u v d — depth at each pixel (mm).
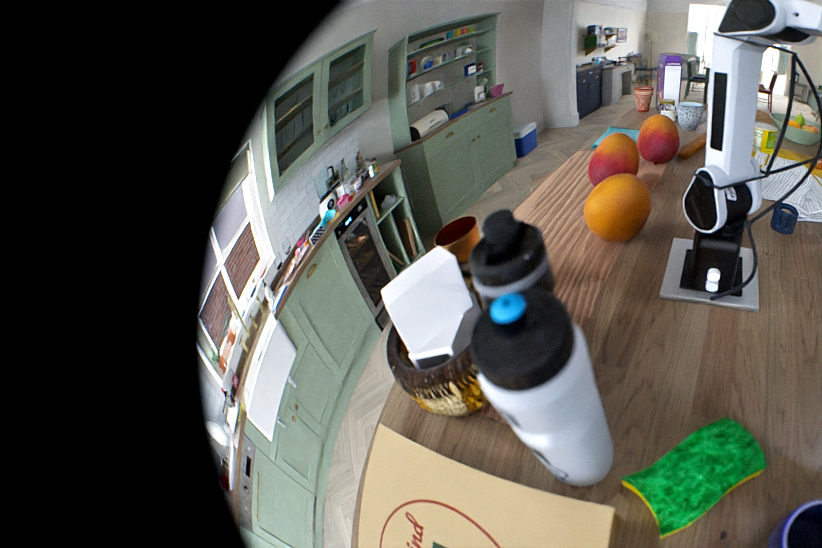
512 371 165
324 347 915
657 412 394
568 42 2590
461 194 2168
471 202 2380
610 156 600
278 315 456
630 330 464
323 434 849
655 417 390
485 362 166
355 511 227
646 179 736
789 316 497
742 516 322
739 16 193
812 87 299
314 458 708
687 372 429
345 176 950
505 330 173
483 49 1547
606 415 387
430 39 941
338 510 734
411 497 245
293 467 466
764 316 494
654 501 305
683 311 490
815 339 473
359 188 991
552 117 3550
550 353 174
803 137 993
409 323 280
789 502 331
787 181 758
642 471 327
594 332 459
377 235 1248
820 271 570
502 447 349
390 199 1313
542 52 2691
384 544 191
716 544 302
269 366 376
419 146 1465
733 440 346
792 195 715
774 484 345
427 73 1255
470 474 280
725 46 251
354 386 1241
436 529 231
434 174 1734
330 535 577
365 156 1137
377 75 689
